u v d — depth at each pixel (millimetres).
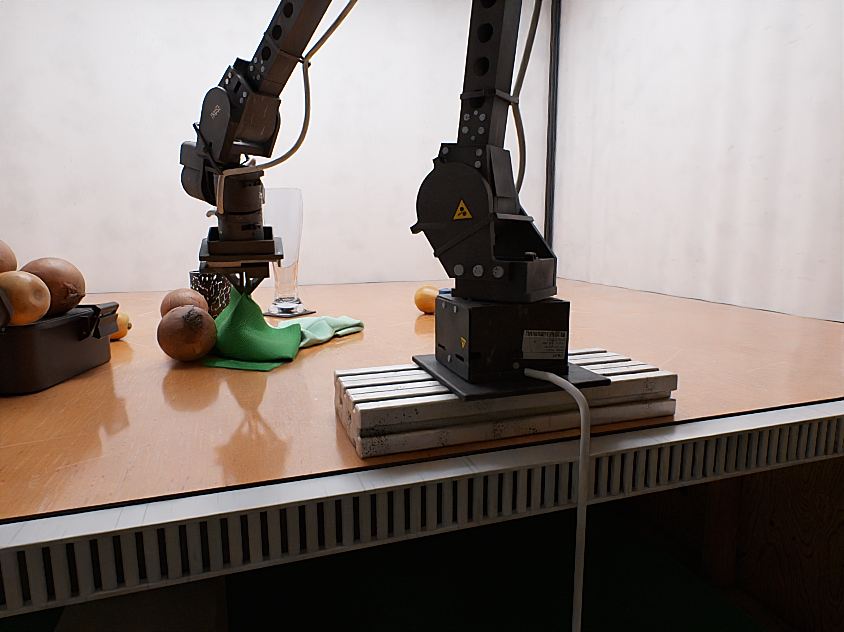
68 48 1378
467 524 403
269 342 730
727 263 1207
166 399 562
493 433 448
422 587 1276
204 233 1545
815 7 993
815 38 995
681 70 1297
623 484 448
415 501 387
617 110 1515
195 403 549
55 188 1415
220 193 646
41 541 314
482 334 450
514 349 461
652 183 1410
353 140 1636
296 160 1595
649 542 1452
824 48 977
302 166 1603
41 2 1345
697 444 466
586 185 1680
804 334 874
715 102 1217
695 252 1291
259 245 697
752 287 1145
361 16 1589
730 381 615
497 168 468
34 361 581
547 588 1270
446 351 500
